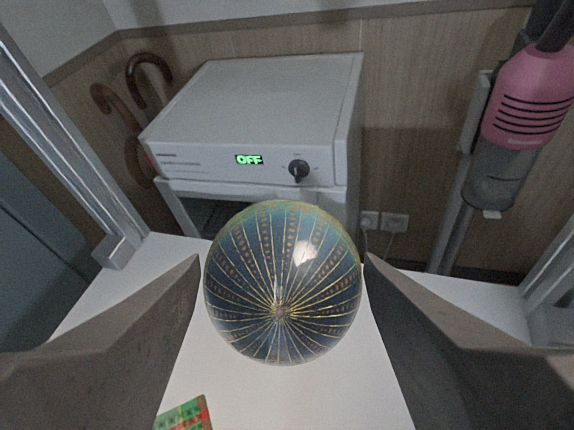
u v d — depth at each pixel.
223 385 0.348
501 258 1.070
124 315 0.082
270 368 0.352
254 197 0.594
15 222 0.581
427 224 1.036
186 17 0.736
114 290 0.456
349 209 0.640
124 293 0.450
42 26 0.628
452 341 0.072
